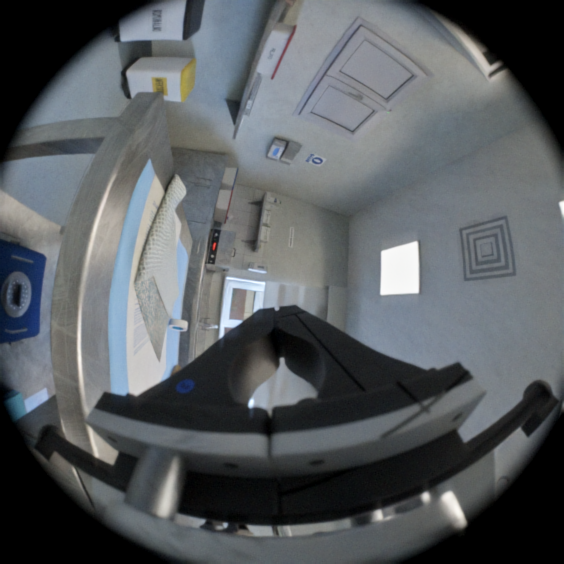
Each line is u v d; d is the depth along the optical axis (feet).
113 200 0.476
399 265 6.942
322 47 2.417
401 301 6.778
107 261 0.519
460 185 4.581
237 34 2.132
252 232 8.646
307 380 0.247
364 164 6.307
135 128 0.457
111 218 0.493
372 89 3.255
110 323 0.569
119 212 0.538
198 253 5.932
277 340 0.268
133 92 2.561
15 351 0.866
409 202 6.764
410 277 6.385
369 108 3.872
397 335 6.665
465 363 3.964
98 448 0.333
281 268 8.980
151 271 0.966
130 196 0.590
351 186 7.852
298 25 1.925
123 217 0.578
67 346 0.343
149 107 0.474
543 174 1.836
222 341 0.233
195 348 6.957
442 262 5.303
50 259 1.613
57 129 0.363
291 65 2.993
